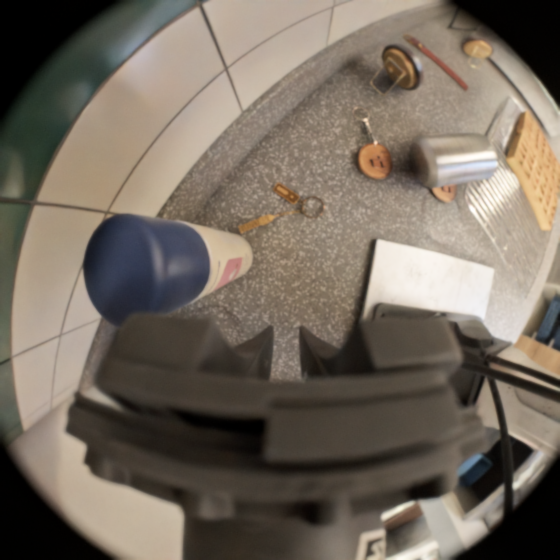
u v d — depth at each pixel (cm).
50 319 13.9
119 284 8.5
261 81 17.6
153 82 9.2
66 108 5.4
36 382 13.9
